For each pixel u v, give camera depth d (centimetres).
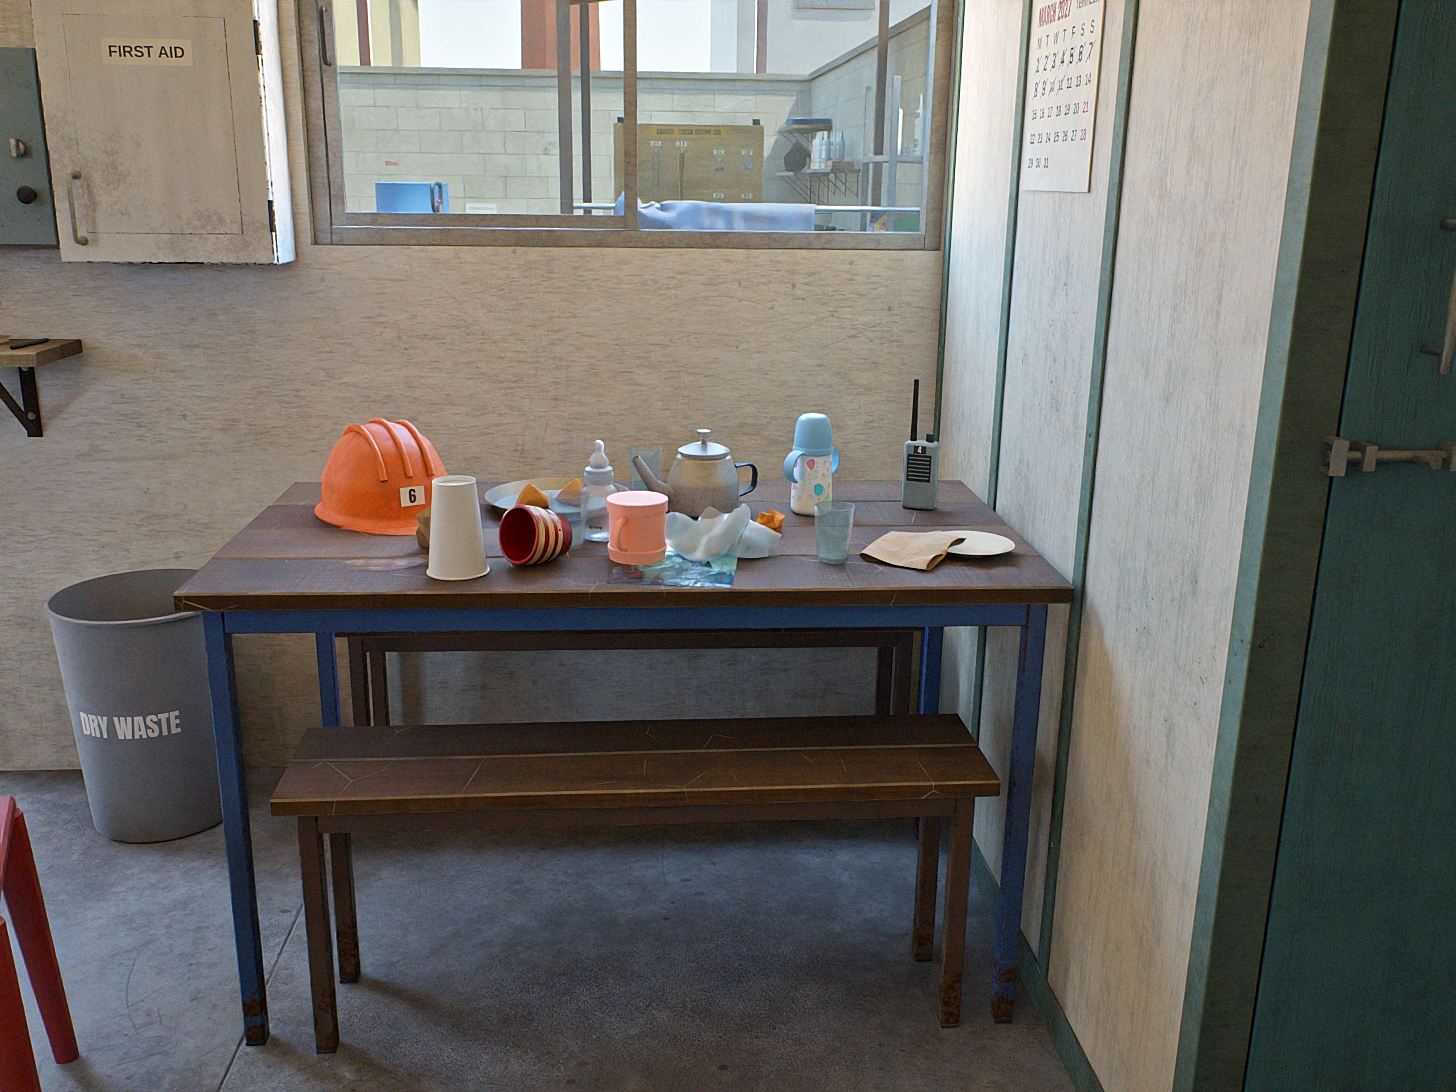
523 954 224.8
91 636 244.8
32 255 261.2
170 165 242.9
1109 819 180.2
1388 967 150.1
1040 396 209.7
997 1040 204.0
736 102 1278.6
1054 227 202.3
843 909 239.9
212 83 239.5
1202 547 150.2
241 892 193.1
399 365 271.8
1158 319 162.4
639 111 1275.1
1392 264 127.6
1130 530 172.0
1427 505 134.7
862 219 693.2
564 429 277.8
